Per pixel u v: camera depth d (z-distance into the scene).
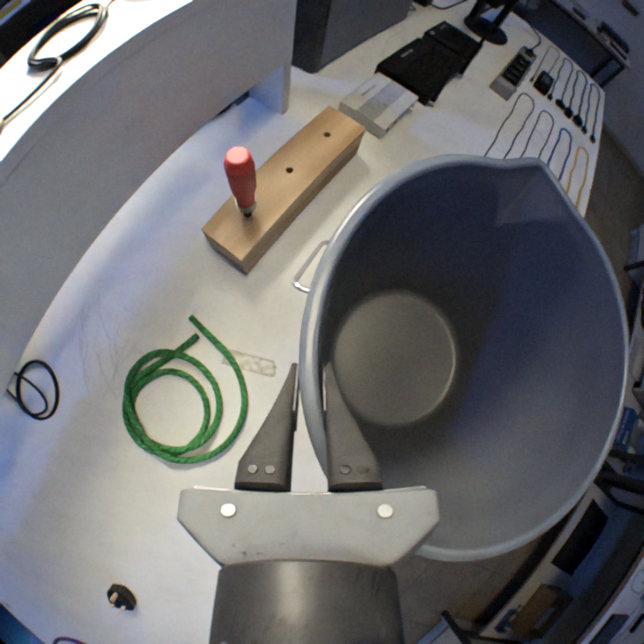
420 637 1.122
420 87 0.506
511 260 0.316
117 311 0.421
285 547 0.090
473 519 0.216
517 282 0.330
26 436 0.369
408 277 0.433
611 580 0.846
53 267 0.270
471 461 0.316
